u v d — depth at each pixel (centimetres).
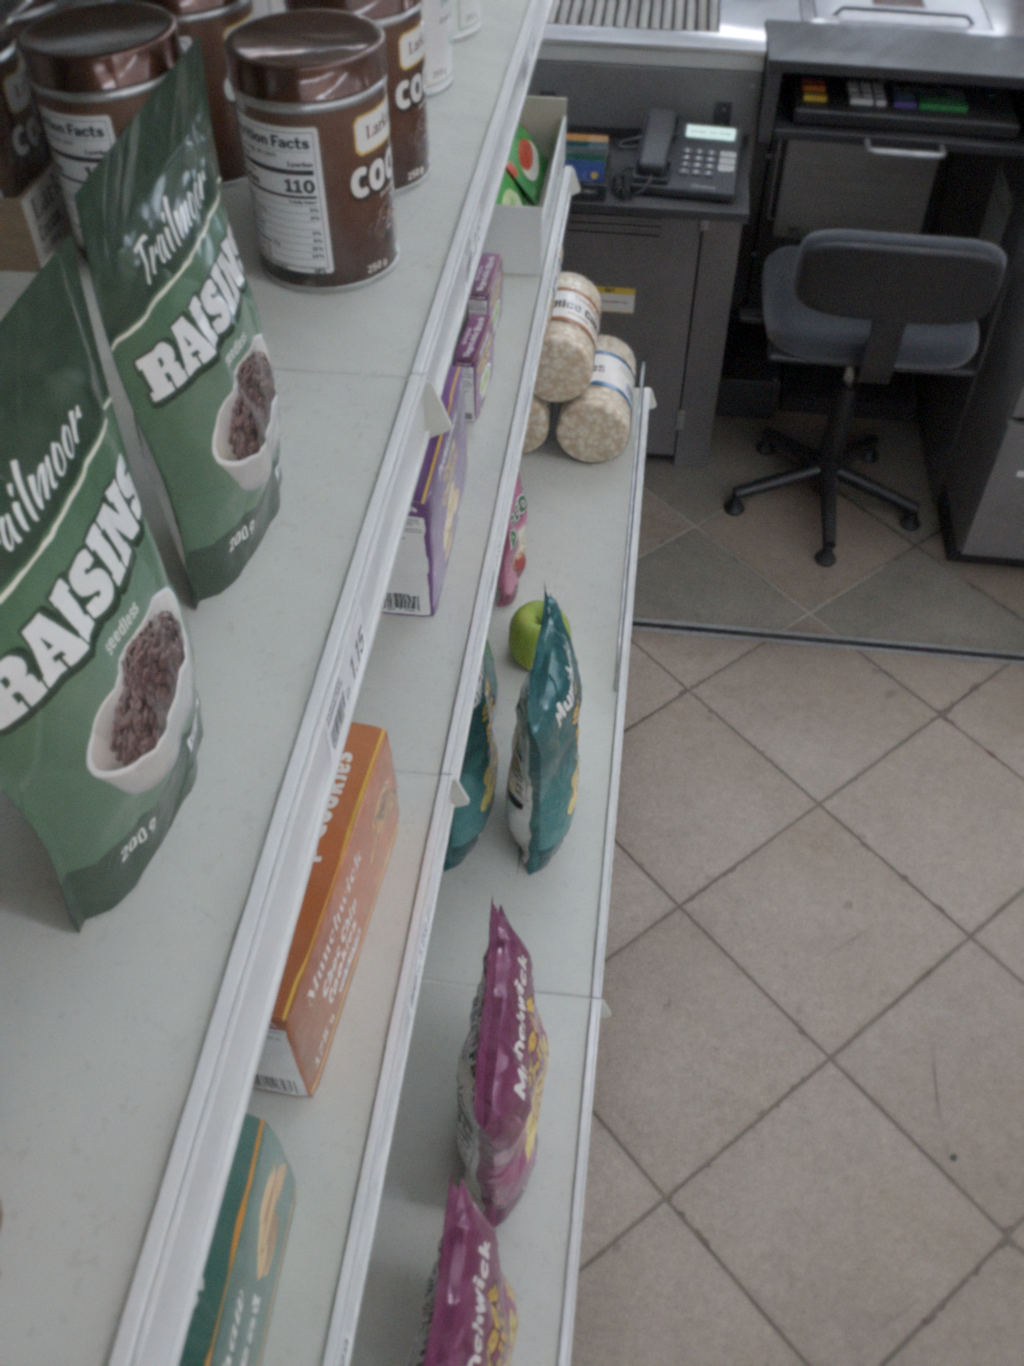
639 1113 170.6
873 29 203.4
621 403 161.6
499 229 132.5
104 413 38.2
